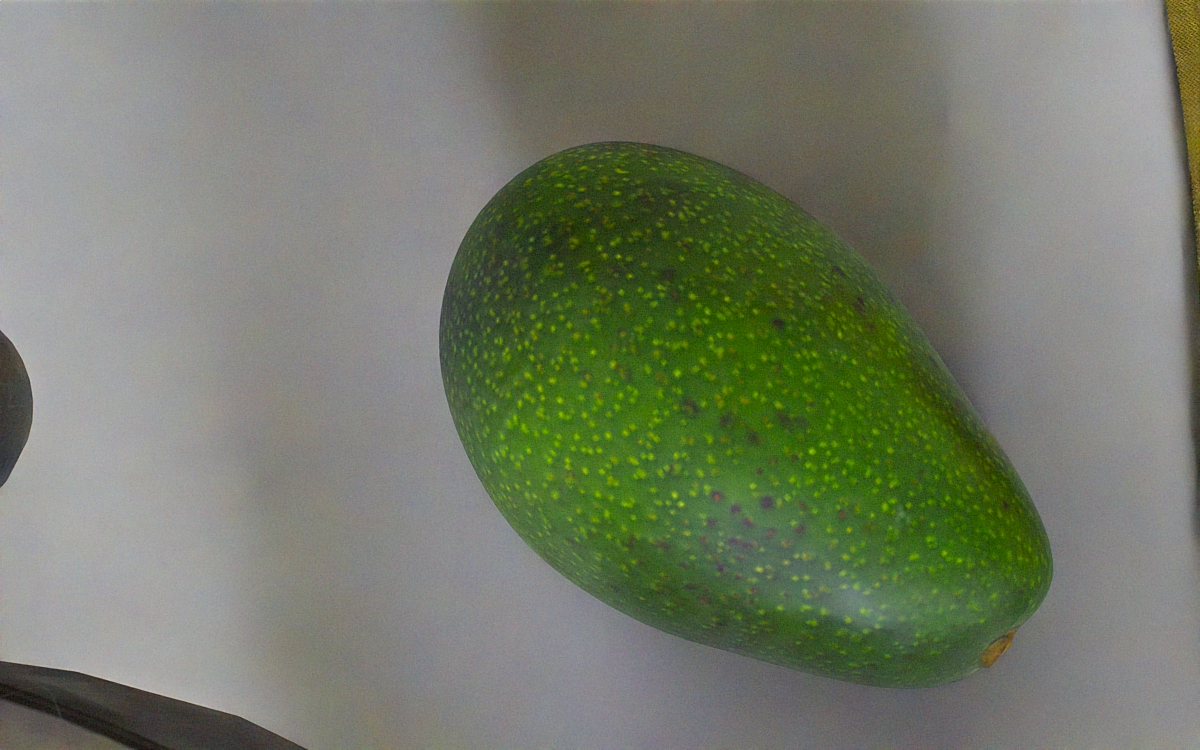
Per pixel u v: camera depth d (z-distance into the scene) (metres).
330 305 0.361
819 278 0.296
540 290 0.293
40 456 0.371
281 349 0.362
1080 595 0.329
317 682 0.356
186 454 0.365
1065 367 0.332
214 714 0.056
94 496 0.368
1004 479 0.302
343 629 0.356
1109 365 0.331
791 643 0.301
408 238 0.359
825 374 0.290
